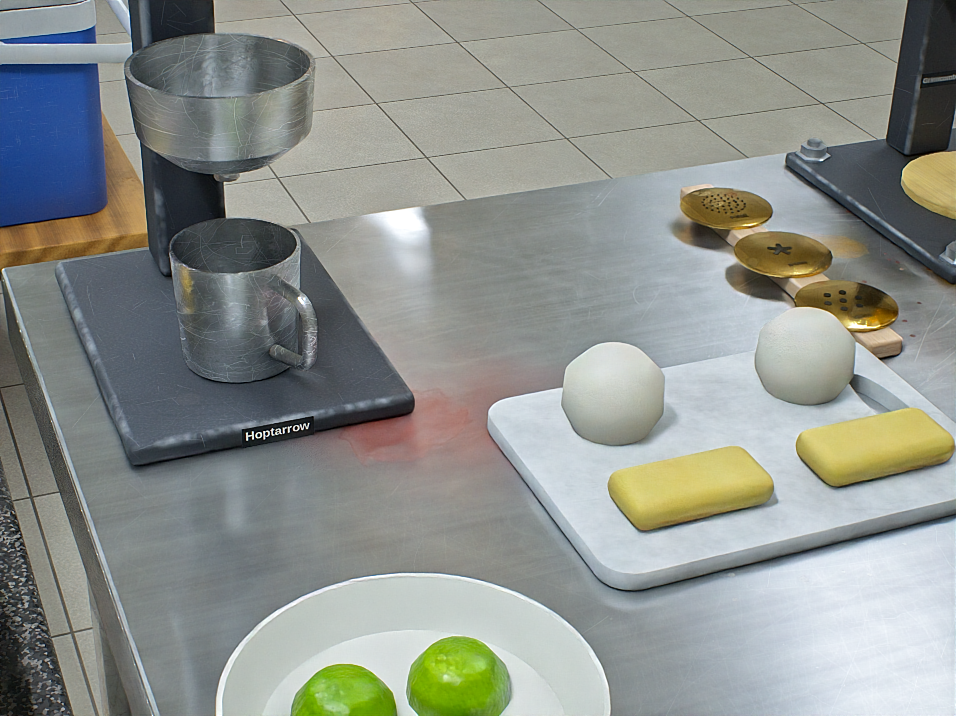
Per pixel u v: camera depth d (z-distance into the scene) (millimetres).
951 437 876
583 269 1092
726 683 744
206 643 758
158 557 812
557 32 3912
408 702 721
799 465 878
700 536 821
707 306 1052
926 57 1204
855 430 875
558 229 1143
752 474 837
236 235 954
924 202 1164
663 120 3455
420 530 837
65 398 937
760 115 3493
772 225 1158
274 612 741
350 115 3433
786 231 1150
